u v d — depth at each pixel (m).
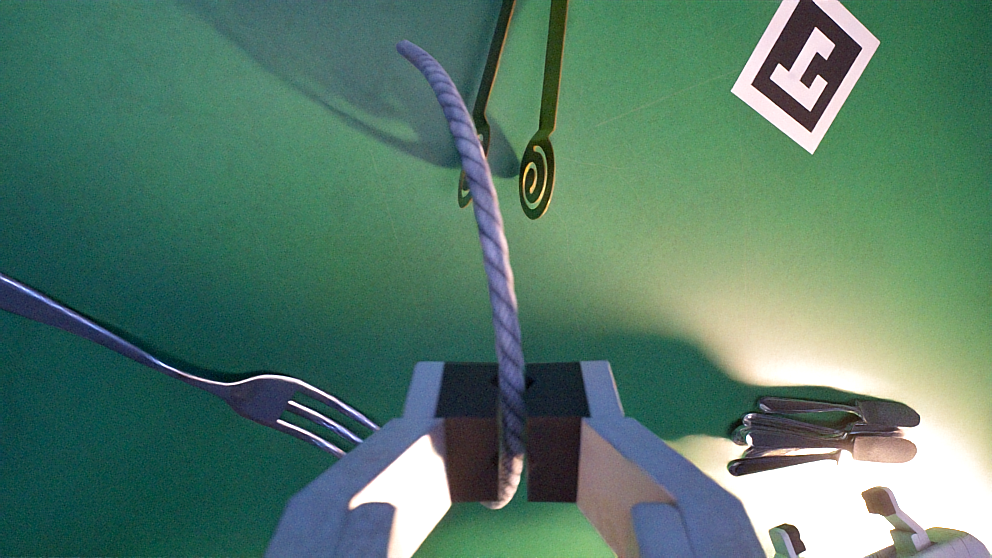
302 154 0.290
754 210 0.383
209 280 0.295
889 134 0.398
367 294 0.321
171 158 0.273
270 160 0.286
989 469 0.556
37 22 0.244
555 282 0.355
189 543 0.334
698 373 0.411
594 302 0.367
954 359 0.491
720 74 0.346
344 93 0.288
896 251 0.433
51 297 0.276
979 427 0.531
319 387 0.329
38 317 0.273
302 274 0.308
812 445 0.432
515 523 0.401
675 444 0.424
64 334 0.282
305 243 0.303
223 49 0.267
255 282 0.302
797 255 0.406
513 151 0.322
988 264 0.469
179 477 0.320
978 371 0.506
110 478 0.309
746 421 0.432
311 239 0.304
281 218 0.296
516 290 0.348
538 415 0.085
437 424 0.084
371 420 0.345
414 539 0.085
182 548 0.333
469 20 0.295
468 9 0.293
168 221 0.281
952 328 0.479
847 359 0.452
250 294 0.303
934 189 0.426
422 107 0.301
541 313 0.358
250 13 0.266
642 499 0.075
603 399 0.088
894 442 0.462
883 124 0.394
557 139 0.328
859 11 0.362
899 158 0.407
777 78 0.359
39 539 0.307
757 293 0.405
